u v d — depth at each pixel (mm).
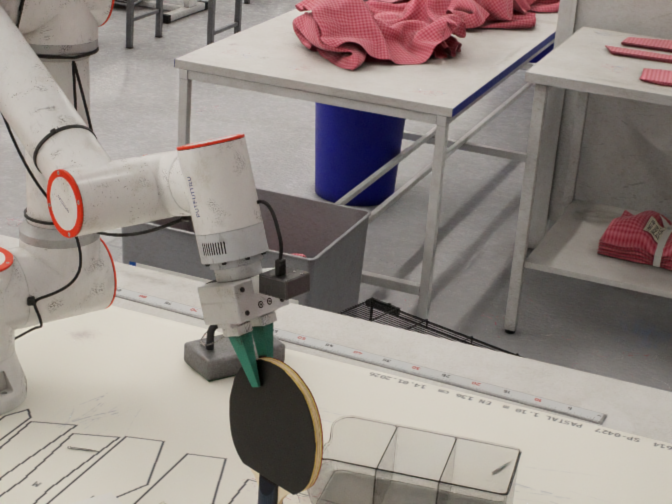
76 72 1875
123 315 2296
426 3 4729
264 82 4191
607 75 4111
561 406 2106
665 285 4214
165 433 1946
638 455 1986
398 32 4566
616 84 4019
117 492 1797
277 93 4191
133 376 2098
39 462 1851
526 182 4220
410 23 4643
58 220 1606
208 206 1565
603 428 2054
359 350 2235
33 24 1840
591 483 1905
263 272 1610
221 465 1878
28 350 2153
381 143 5313
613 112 4850
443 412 2064
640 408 2122
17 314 1944
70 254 1970
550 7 5343
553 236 4537
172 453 1897
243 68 4234
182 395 2054
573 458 1965
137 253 3965
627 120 4840
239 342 1600
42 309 1968
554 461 1953
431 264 4181
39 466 1842
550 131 4946
